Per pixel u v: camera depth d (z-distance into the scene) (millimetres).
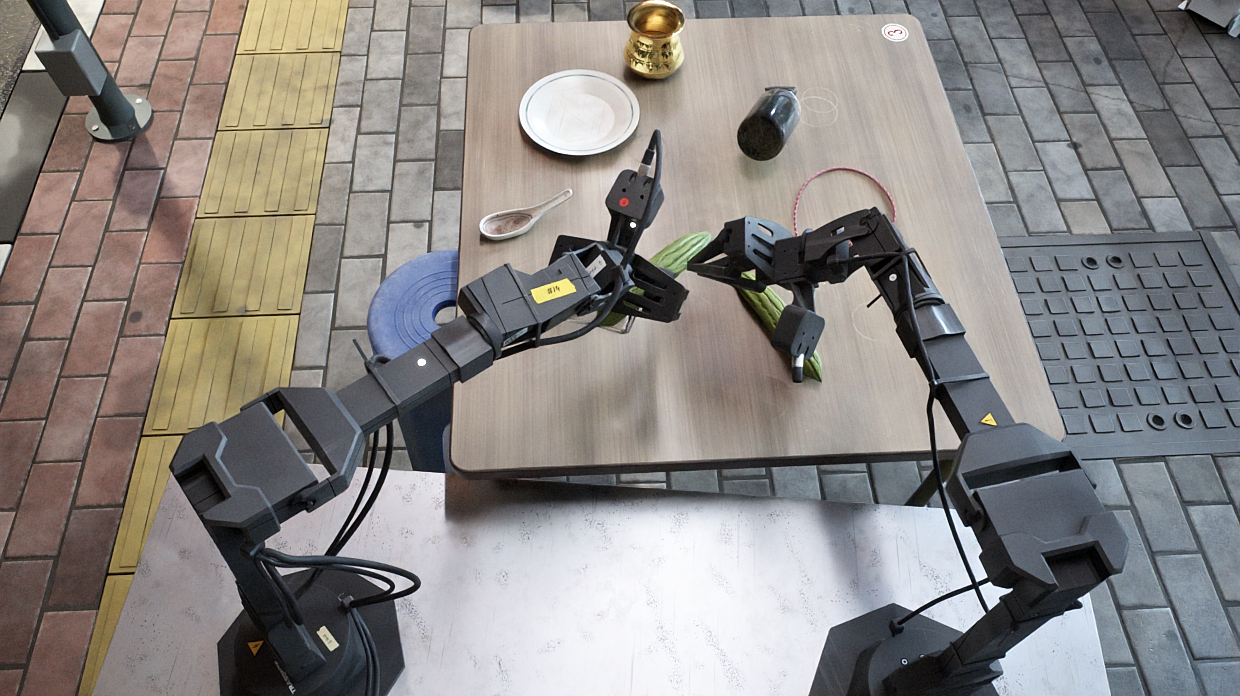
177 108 2394
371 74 2471
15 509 1798
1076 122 2404
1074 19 2630
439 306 1533
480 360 766
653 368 1116
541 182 1276
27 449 1864
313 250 2148
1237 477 1864
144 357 1985
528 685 1014
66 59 2088
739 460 1053
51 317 2038
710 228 1236
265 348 2004
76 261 2123
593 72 1369
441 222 2198
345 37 2550
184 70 2470
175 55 2502
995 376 1116
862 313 1164
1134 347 2029
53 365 1973
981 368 753
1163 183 2295
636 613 1058
